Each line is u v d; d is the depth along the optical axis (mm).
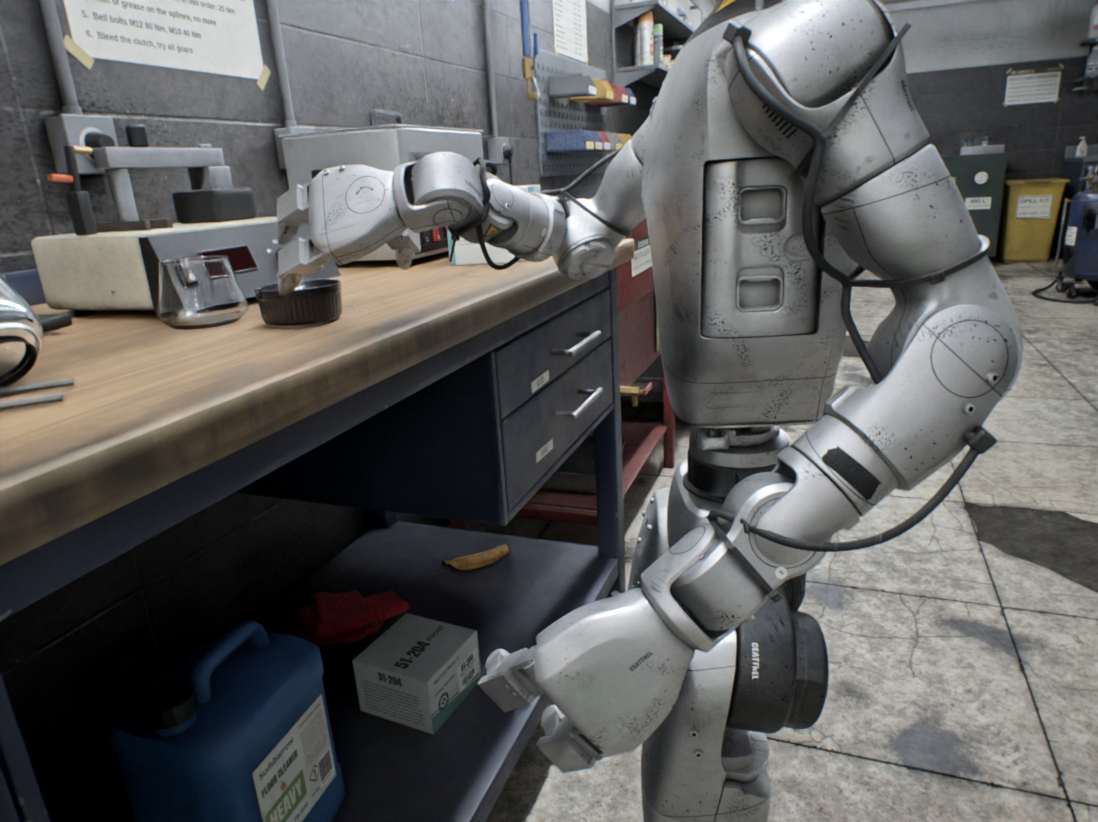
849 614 1767
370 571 1696
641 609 441
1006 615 1726
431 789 1077
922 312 418
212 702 894
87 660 1214
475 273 1129
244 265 958
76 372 633
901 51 395
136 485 455
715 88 471
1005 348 409
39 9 1082
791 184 492
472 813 1032
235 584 1513
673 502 668
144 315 922
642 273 2074
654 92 4531
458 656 1228
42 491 401
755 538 430
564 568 1657
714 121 477
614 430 1588
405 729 1198
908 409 411
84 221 879
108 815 1067
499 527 2318
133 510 494
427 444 1075
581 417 1372
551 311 1199
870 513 2257
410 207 650
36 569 435
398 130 1204
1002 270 6520
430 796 1065
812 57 397
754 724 551
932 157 402
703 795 570
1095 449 2621
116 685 1268
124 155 920
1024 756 1325
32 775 438
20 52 1061
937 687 1509
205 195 1026
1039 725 1393
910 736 1386
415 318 785
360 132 1219
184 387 560
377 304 893
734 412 570
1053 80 6808
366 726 1210
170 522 522
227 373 595
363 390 729
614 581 1667
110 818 1061
